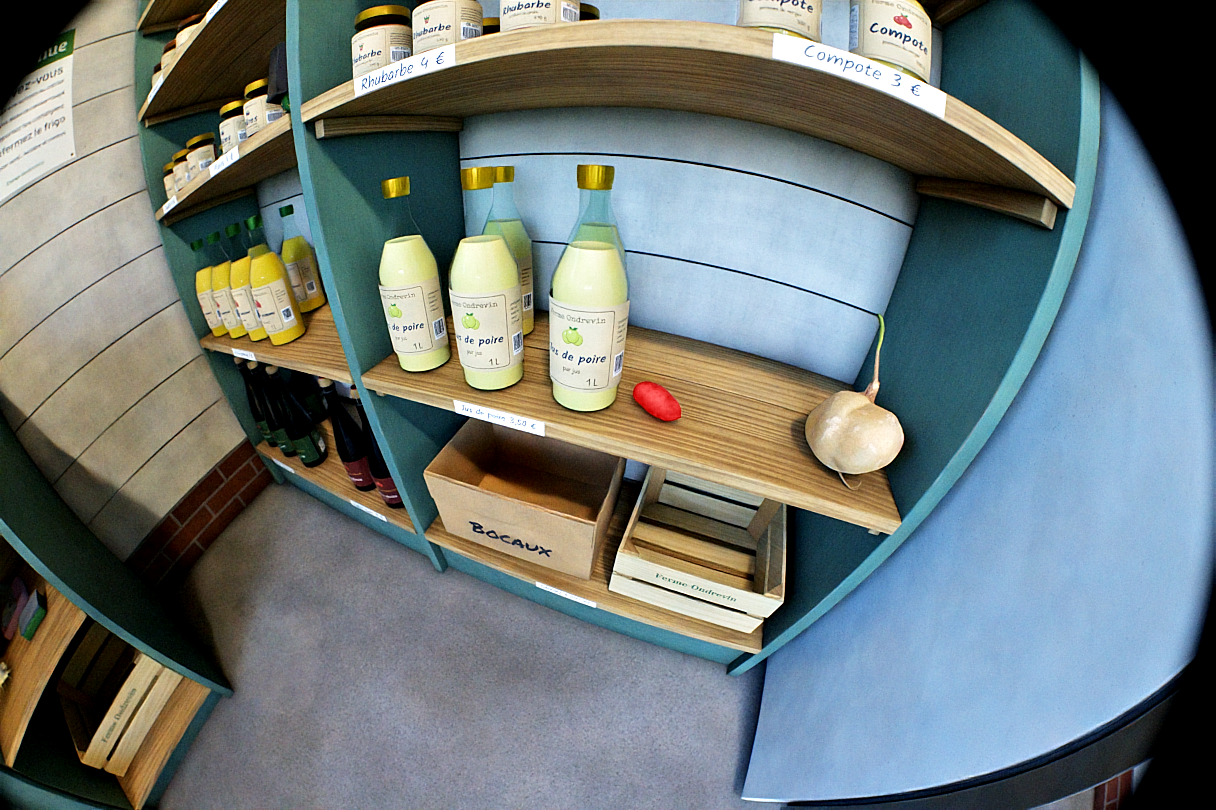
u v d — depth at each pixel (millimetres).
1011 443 221
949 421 267
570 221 564
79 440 449
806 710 481
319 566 935
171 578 783
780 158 374
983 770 114
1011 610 172
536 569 757
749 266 503
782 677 627
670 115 392
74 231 267
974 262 214
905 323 375
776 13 117
